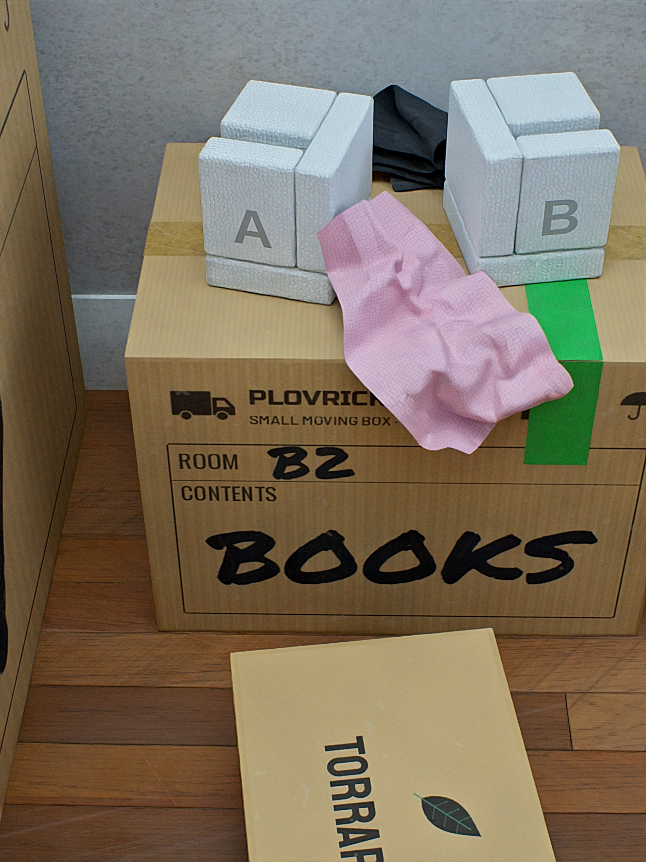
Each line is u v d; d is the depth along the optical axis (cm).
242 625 121.3
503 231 104.6
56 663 119.4
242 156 100.5
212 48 122.1
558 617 119.8
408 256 106.3
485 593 118.0
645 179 119.7
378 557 115.4
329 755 98.7
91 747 113.1
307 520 112.7
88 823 107.8
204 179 102.0
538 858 92.6
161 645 120.9
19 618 113.6
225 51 122.3
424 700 102.2
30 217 116.1
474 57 122.2
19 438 113.1
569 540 113.6
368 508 111.7
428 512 111.8
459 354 101.3
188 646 120.8
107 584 126.1
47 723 114.8
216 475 109.6
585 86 123.8
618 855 105.6
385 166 118.5
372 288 101.0
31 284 116.8
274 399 104.4
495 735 99.9
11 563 110.8
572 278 108.5
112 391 145.9
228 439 107.1
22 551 114.5
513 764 98.1
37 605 120.3
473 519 112.3
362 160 107.1
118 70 123.7
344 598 118.7
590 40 120.9
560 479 109.2
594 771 111.2
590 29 120.2
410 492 110.4
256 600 119.1
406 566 116.0
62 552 129.0
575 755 112.3
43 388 121.9
